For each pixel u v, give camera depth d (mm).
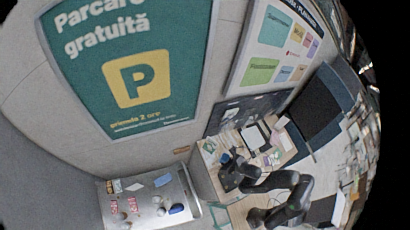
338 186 1071
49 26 127
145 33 287
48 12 90
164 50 353
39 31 110
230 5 253
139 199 844
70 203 546
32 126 323
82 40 223
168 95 526
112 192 843
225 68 488
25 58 131
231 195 804
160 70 412
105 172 1061
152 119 627
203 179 1104
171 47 350
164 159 1200
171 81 469
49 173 463
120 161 937
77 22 174
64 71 263
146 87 454
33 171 326
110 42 269
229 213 808
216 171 914
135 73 388
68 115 402
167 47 347
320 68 549
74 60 256
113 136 634
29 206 184
